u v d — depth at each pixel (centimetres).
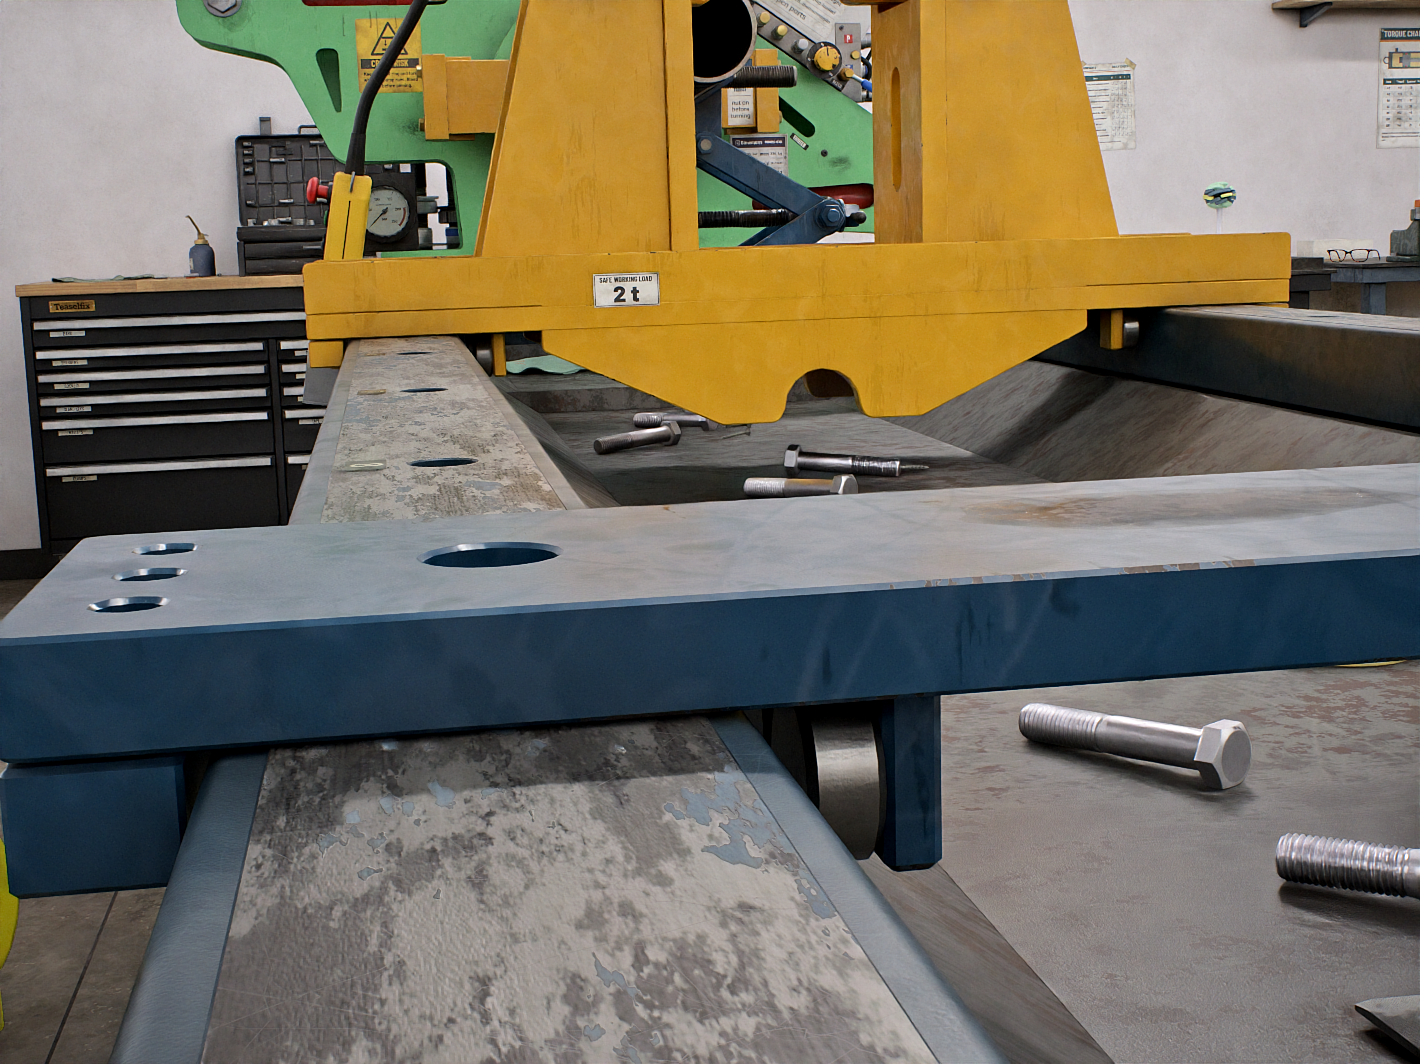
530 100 165.2
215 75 589.0
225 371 551.1
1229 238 174.4
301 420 560.7
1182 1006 56.1
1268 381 153.3
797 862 25.6
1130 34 638.5
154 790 31.9
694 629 32.9
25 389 593.8
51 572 37.1
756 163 242.8
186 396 550.3
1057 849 70.4
